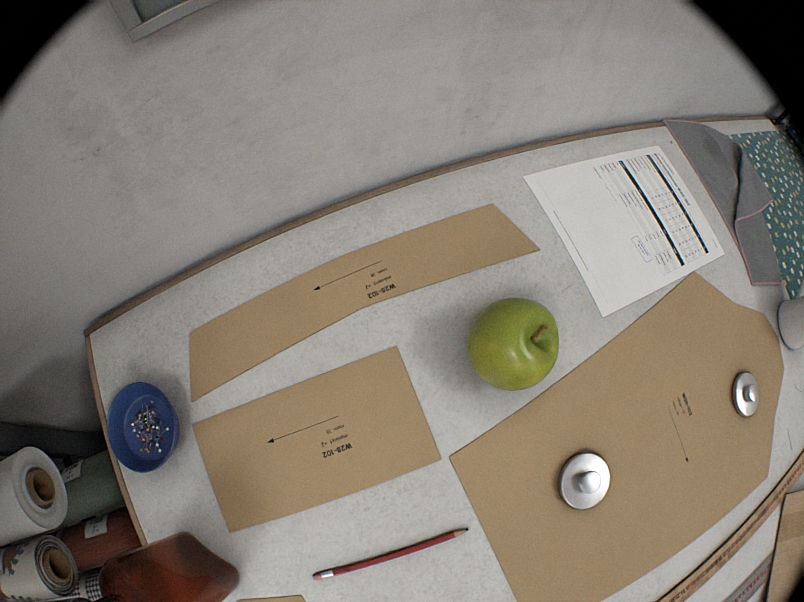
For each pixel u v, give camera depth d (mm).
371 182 505
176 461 439
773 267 482
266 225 498
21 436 597
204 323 470
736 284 483
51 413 671
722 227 503
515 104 436
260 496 432
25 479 365
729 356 460
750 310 474
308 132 370
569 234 491
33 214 261
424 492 434
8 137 173
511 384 389
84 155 248
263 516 427
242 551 420
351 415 449
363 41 279
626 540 417
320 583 414
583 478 411
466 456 440
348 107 357
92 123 224
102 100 211
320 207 513
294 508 430
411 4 251
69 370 564
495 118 455
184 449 442
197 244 463
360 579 415
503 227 491
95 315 475
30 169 217
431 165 517
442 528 427
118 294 465
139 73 210
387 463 439
